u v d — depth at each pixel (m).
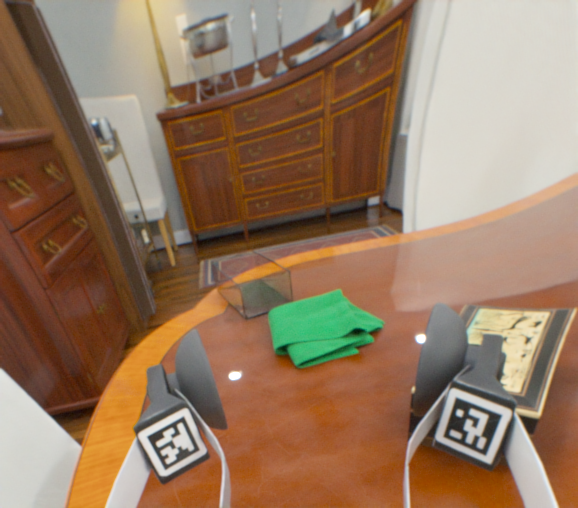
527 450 0.100
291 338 0.478
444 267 0.609
